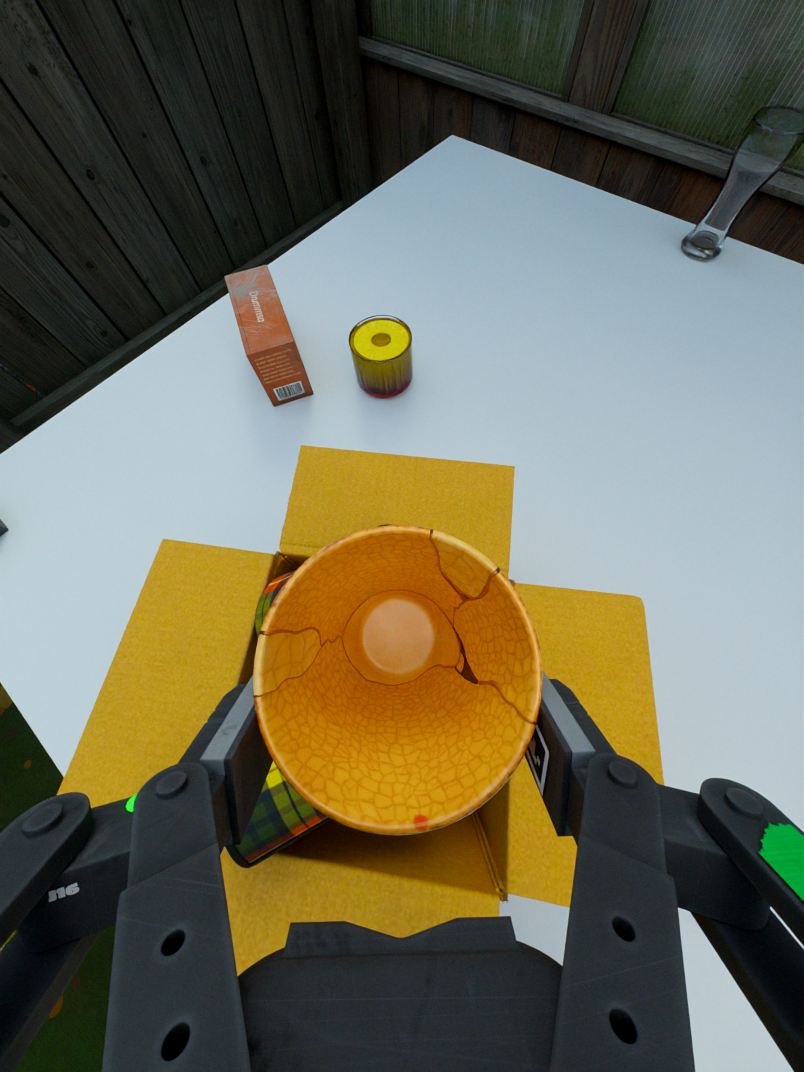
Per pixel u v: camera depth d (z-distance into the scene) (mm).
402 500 323
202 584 298
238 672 275
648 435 545
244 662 279
